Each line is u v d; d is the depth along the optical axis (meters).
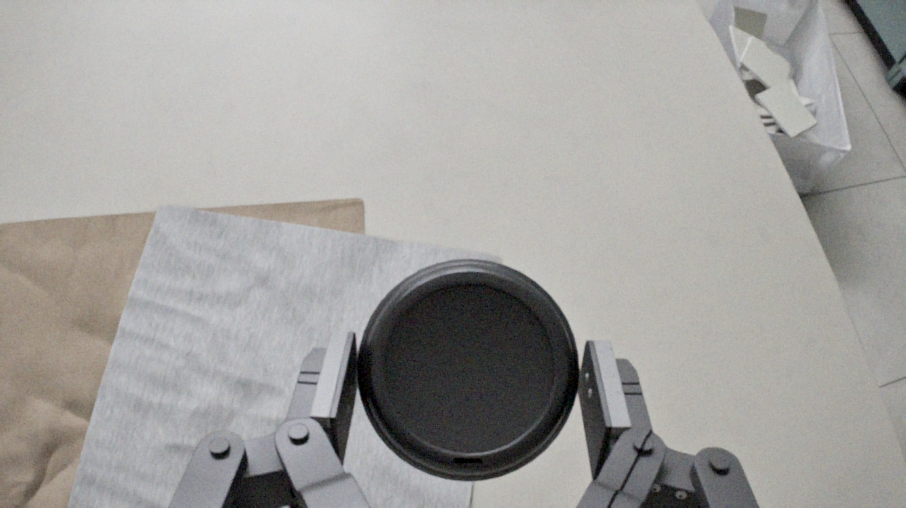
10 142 0.411
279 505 0.166
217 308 0.371
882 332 1.168
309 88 0.437
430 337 0.195
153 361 0.356
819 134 1.266
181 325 0.365
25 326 0.360
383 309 0.201
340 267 0.385
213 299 0.373
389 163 0.417
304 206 0.401
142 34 0.452
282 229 0.392
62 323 0.362
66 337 0.359
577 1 0.483
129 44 0.448
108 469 0.330
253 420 0.347
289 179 0.409
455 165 0.418
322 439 0.162
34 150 0.409
